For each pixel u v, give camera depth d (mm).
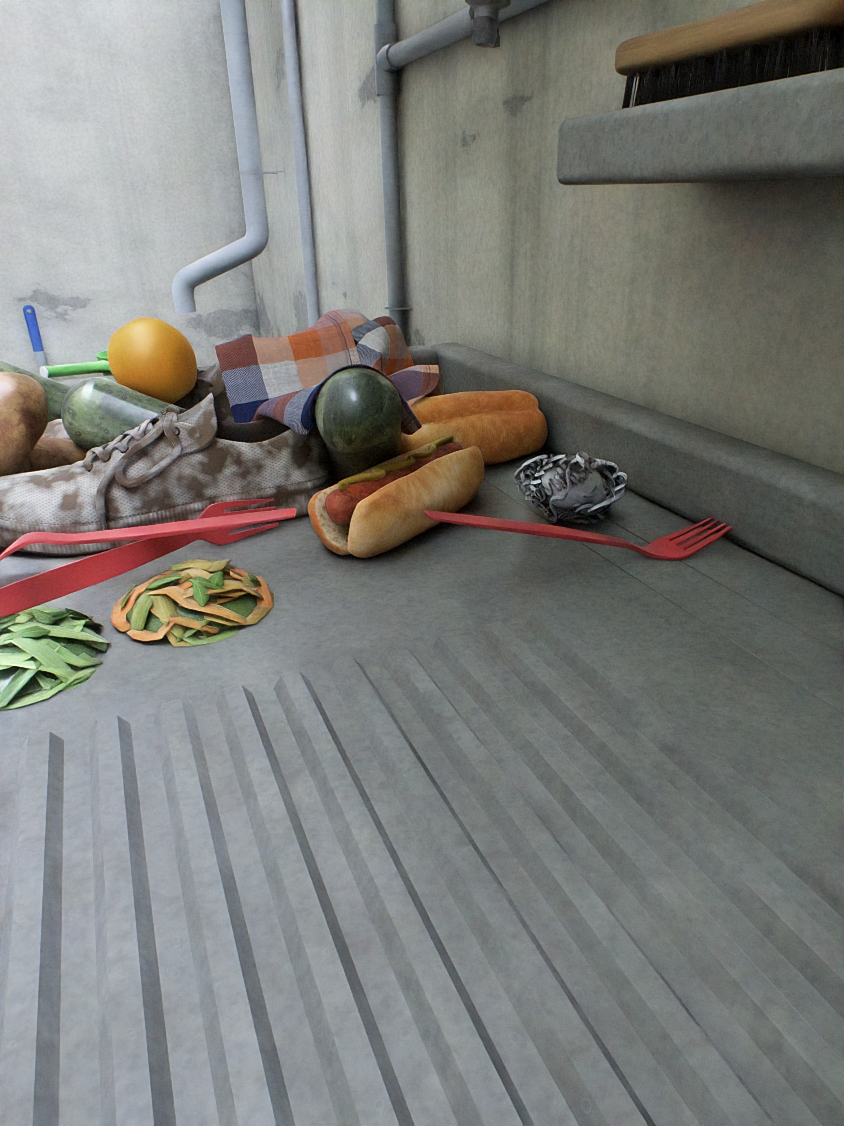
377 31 870
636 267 577
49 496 490
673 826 266
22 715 339
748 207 471
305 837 269
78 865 261
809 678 351
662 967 221
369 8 941
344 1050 195
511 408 635
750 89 329
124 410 562
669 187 530
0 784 299
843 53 345
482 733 320
